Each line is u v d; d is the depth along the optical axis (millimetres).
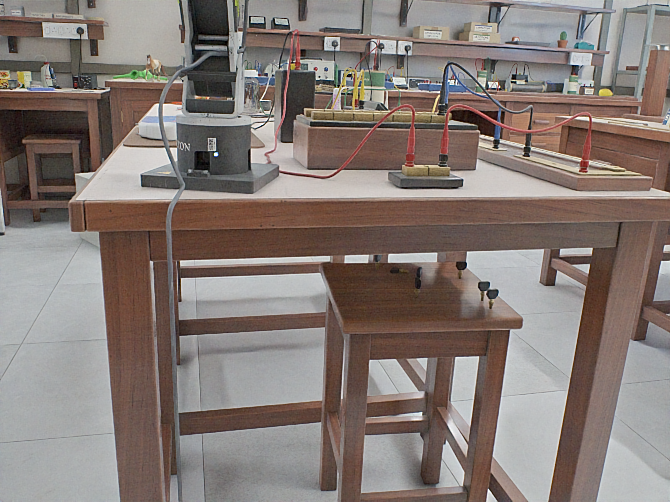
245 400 1762
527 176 929
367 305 1053
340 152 901
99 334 2145
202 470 1445
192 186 711
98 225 645
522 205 762
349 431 1058
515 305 2600
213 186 708
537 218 773
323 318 2036
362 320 989
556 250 2815
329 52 4281
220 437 1578
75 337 2112
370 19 4257
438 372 1343
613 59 4826
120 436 749
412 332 1029
